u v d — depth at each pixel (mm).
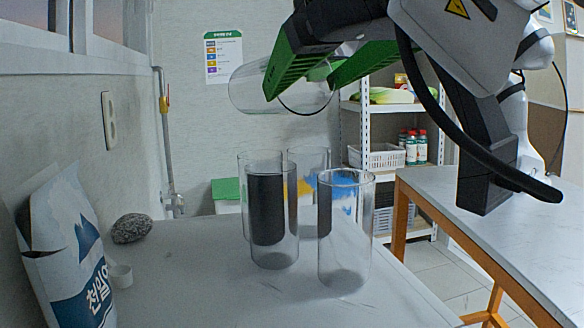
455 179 834
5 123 302
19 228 268
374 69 334
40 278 262
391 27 218
